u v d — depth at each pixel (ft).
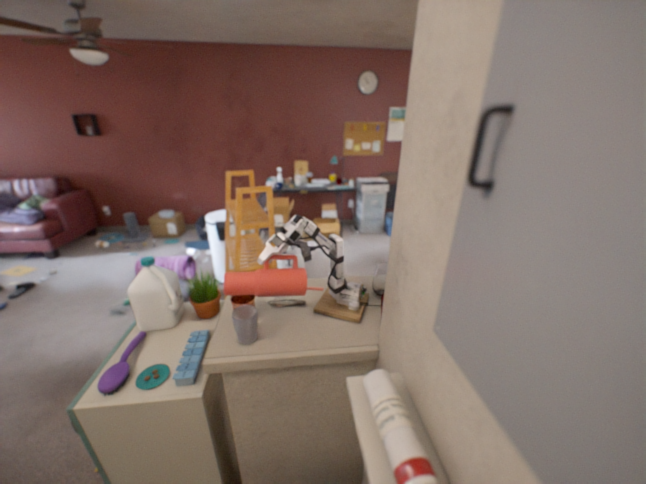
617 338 0.654
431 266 1.586
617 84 0.635
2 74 10.635
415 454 1.420
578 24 0.715
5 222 10.287
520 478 1.001
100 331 7.064
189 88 11.500
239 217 5.004
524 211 0.901
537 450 0.910
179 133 12.118
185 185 13.009
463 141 1.255
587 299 0.717
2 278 9.410
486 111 0.933
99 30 7.485
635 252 0.613
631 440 0.634
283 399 2.814
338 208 14.314
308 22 8.789
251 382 2.671
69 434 4.733
